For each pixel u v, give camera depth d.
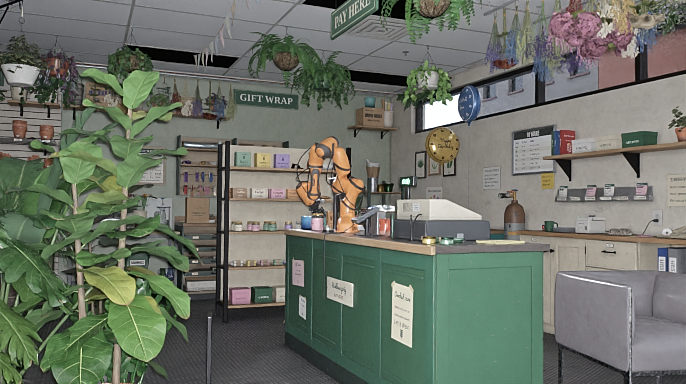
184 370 3.916
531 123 5.917
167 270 7.388
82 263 2.004
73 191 2.255
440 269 2.715
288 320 4.635
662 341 2.946
